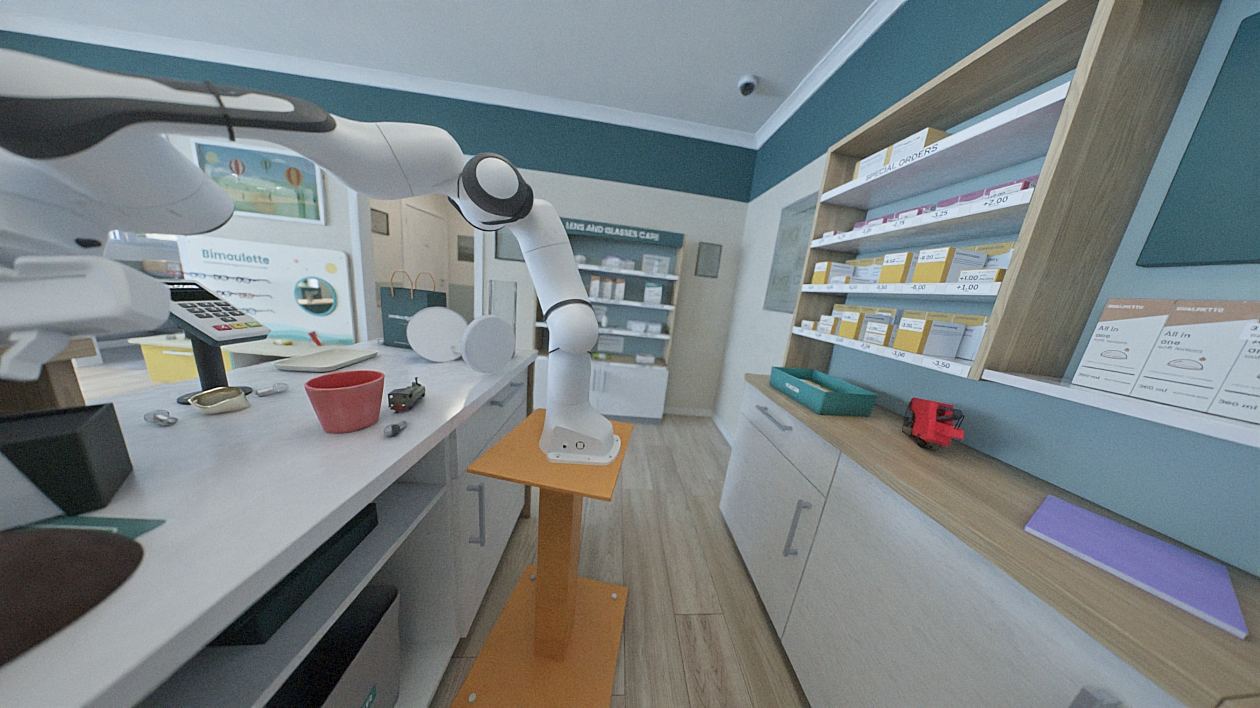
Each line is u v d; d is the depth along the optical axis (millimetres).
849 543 691
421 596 743
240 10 1551
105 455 305
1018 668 391
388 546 506
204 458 383
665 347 2539
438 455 658
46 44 1811
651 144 2280
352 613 631
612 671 839
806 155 1678
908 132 940
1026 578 386
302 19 1578
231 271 2183
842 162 1138
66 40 1816
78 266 257
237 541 280
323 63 1918
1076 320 586
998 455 711
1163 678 281
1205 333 401
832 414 898
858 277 1125
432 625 767
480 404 712
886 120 897
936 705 479
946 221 701
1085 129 498
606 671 837
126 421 437
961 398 804
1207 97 476
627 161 2294
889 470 603
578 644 895
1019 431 678
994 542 424
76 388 374
